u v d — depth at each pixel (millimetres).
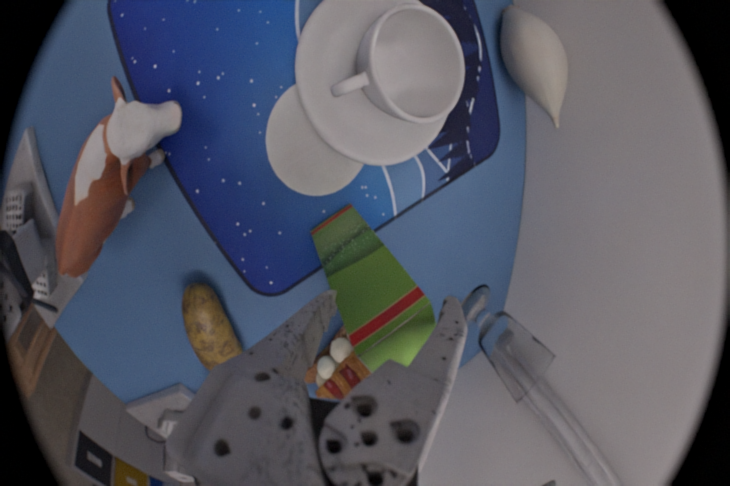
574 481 160
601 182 144
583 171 163
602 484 103
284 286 188
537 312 306
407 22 96
